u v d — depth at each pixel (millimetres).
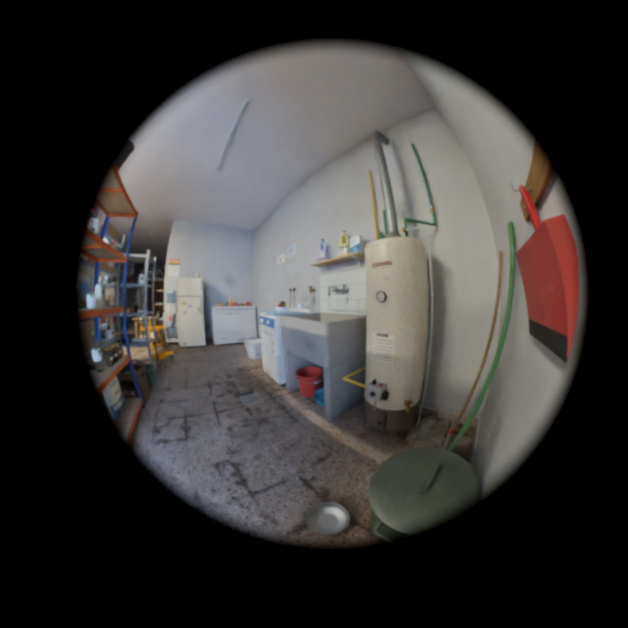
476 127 292
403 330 867
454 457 305
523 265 228
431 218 1096
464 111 292
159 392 974
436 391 1027
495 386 581
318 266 2010
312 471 617
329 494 453
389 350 892
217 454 592
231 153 1488
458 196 911
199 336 2749
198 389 1303
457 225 951
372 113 1085
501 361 578
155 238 3256
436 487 204
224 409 1103
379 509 191
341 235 1651
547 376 129
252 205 2957
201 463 466
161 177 1343
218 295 3614
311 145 1608
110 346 467
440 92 380
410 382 854
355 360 1353
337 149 1696
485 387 417
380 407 896
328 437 936
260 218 3587
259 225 3921
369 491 265
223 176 1901
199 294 2805
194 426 764
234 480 440
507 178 269
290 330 1487
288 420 1116
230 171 1836
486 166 432
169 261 2709
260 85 649
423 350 892
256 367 2194
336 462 695
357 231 1643
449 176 930
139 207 1692
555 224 82
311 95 870
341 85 756
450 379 962
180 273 2926
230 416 1029
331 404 1146
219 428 846
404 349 862
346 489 485
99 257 465
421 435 824
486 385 415
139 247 3430
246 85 603
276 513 298
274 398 1441
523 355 296
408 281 871
